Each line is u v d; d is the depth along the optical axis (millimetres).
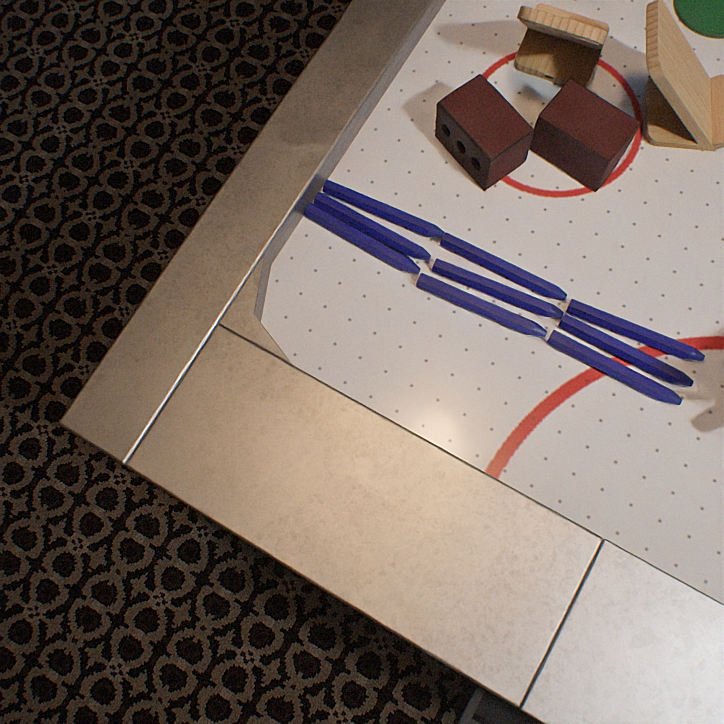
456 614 501
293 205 601
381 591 509
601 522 541
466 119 588
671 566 529
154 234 1485
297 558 519
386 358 588
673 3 668
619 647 488
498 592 504
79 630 1270
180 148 1540
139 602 1277
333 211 619
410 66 667
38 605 1286
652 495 544
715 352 573
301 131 620
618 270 598
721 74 626
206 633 1256
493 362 582
